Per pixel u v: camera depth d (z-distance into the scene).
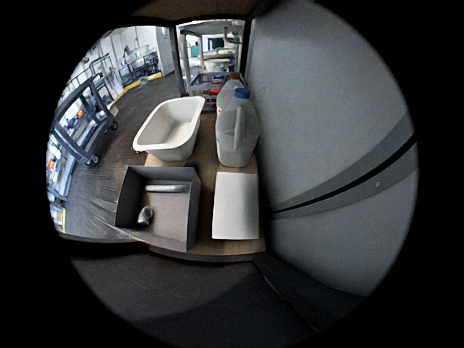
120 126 0.822
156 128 0.424
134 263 0.149
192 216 0.280
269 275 0.166
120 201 0.236
